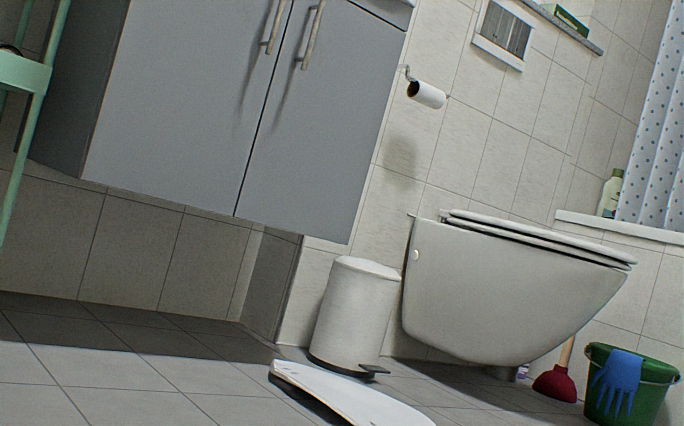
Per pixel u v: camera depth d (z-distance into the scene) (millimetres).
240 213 1263
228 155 1228
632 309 2065
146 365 1218
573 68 2247
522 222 2218
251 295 1815
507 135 2102
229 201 1245
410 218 1909
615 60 2525
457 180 1999
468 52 1939
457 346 1744
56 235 1511
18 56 1114
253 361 1463
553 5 2191
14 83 1117
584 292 1577
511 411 1691
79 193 1526
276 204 1307
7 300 1392
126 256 1617
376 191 1816
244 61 1216
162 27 1117
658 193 2200
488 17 1943
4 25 1381
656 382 1779
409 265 1883
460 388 1795
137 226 1621
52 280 1522
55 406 919
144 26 1099
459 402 1628
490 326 1666
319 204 1369
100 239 1572
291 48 1271
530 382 2205
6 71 1107
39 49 1428
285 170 1307
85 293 1572
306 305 1737
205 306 1767
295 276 1701
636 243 2099
